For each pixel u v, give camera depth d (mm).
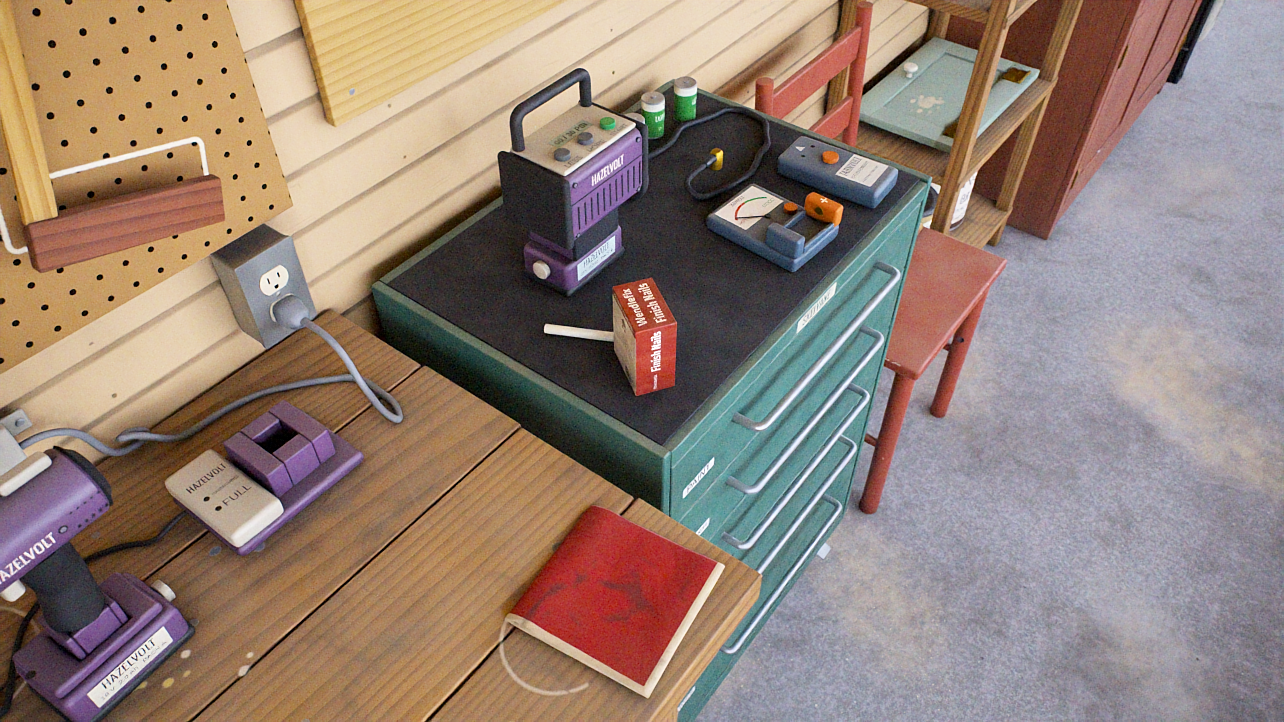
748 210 1226
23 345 850
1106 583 1925
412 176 1188
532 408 1083
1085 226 2730
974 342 2402
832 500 1641
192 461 945
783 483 1399
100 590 783
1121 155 2977
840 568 1946
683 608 867
